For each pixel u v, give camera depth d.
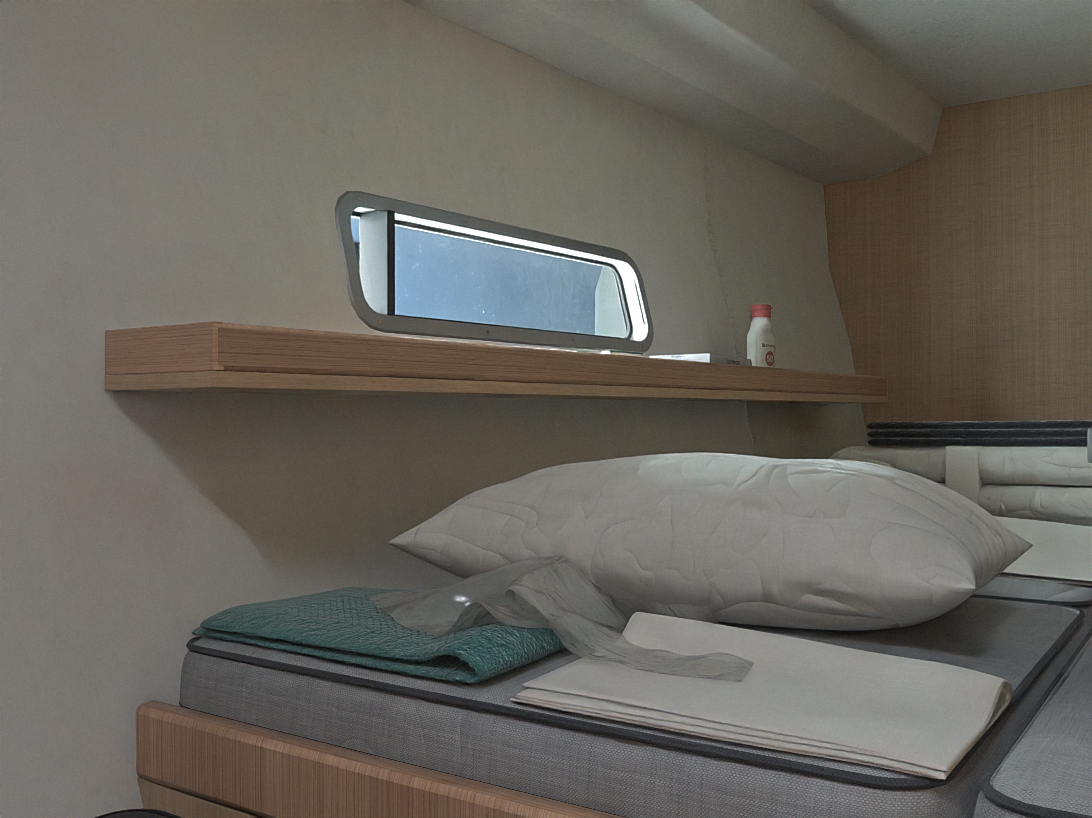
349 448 1.287
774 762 0.640
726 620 0.977
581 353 1.409
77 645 0.965
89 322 1.041
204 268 1.162
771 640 0.834
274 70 1.318
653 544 0.980
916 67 2.274
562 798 0.720
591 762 0.710
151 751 0.936
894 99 2.332
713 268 2.185
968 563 0.859
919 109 2.458
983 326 2.518
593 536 1.014
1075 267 2.404
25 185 1.014
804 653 0.811
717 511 0.967
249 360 0.972
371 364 1.097
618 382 1.481
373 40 1.463
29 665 0.925
